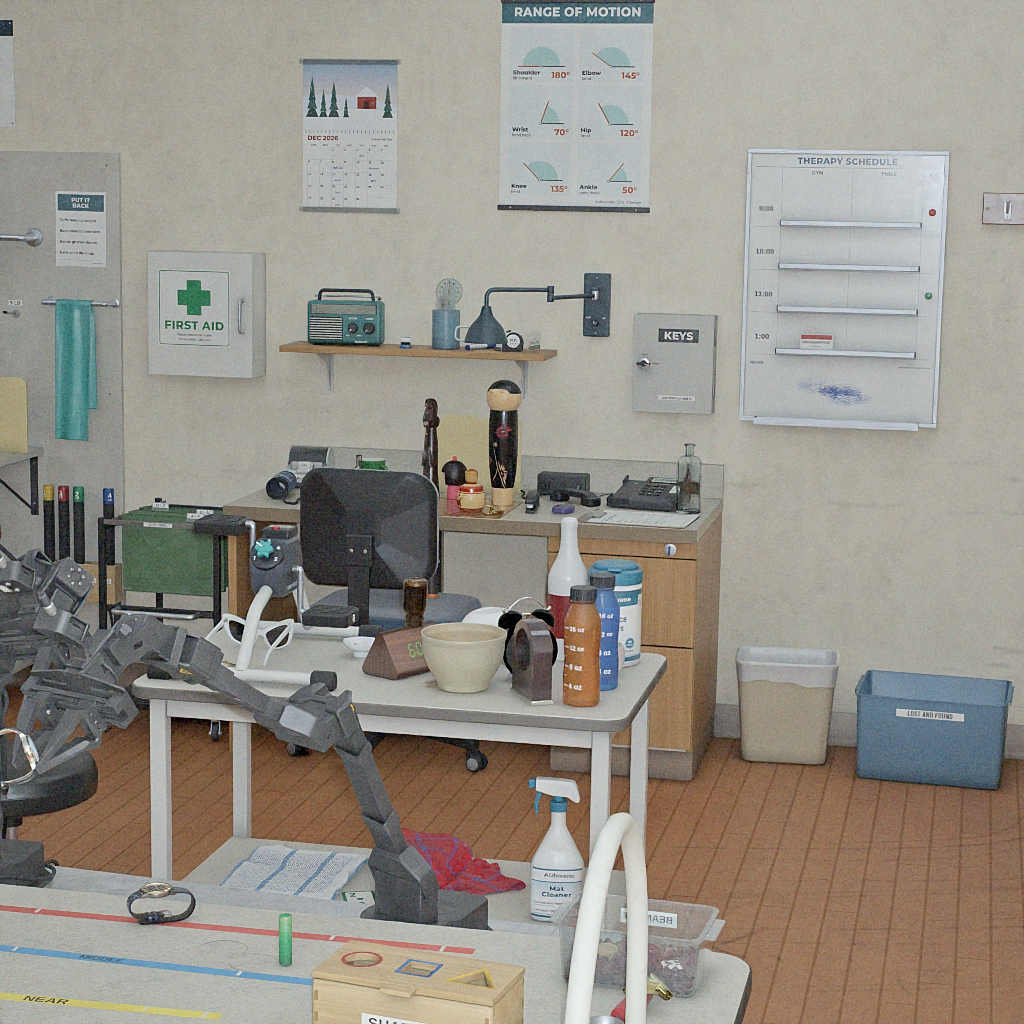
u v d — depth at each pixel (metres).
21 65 6.615
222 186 6.532
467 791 5.829
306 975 2.504
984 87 5.993
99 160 6.587
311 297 6.523
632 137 6.229
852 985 4.475
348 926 2.668
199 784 5.853
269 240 6.525
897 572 6.256
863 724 5.985
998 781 5.917
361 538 5.791
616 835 1.958
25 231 6.677
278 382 6.589
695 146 6.196
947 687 6.211
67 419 6.651
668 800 5.777
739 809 5.705
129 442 6.729
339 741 2.700
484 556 6.528
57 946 2.583
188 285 6.463
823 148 6.117
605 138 6.247
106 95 6.569
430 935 2.642
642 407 6.270
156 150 6.561
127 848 5.294
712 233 6.224
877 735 5.980
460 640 4.012
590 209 6.283
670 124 6.202
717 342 6.270
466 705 3.822
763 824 5.577
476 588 6.550
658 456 6.361
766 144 6.151
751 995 4.412
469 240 6.387
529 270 6.361
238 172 6.514
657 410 6.261
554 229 6.325
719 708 6.434
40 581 2.691
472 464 6.332
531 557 6.496
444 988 2.227
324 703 2.646
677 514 5.986
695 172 6.208
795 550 6.313
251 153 6.495
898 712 5.951
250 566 4.064
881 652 6.303
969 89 6.003
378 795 2.722
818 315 6.176
